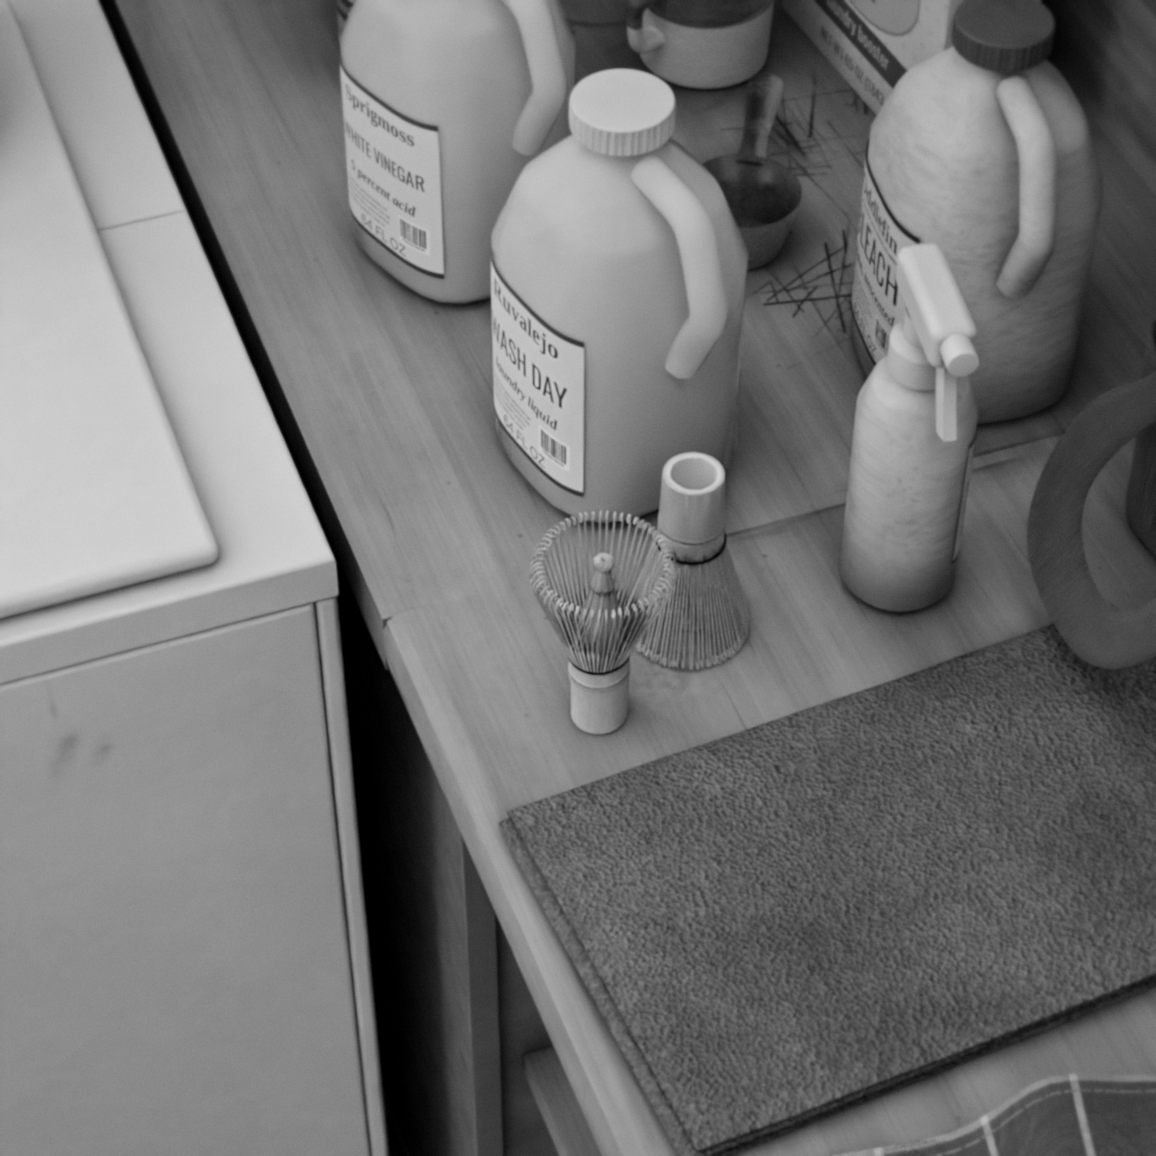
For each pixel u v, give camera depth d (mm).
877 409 1286
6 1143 1629
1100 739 1296
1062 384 1459
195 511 1374
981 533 1410
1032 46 1318
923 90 1363
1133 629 1262
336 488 1429
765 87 1604
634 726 1320
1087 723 1302
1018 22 1330
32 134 1584
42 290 1488
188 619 1368
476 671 1343
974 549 1402
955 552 1355
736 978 1201
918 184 1358
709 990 1196
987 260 1371
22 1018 1548
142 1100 1647
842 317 1523
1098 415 1305
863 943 1214
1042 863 1245
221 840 1499
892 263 1398
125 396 1431
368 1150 1778
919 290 1238
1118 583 1386
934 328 1220
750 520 1415
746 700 1331
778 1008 1191
